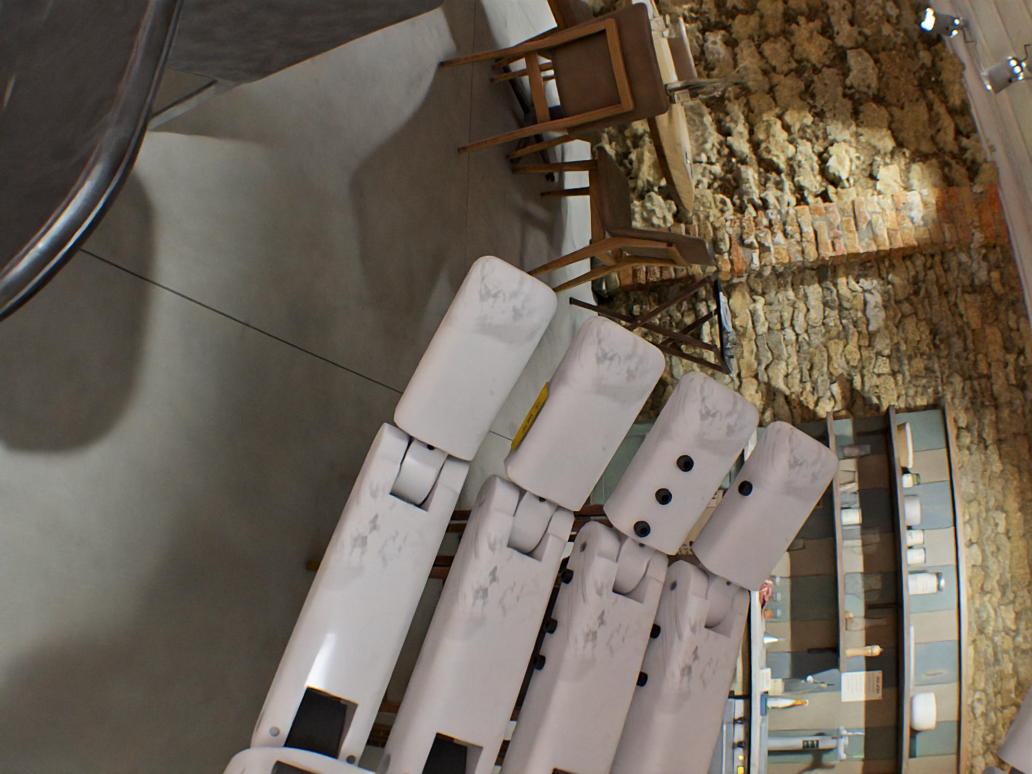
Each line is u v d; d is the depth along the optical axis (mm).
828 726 3113
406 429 105
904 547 2987
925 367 3437
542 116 2618
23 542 981
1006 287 3309
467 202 2742
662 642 119
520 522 112
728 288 4000
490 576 105
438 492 106
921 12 3870
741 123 4218
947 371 3367
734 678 2968
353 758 89
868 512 3317
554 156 3866
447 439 105
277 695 89
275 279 1667
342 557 98
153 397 1290
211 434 1426
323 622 93
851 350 3607
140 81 346
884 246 3554
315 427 1756
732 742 2878
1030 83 2869
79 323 1139
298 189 1775
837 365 3629
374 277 2078
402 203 2271
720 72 4330
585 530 122
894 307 3557
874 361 3546
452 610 103
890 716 2995
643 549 117
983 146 3504
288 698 88
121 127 333
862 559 3271
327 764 78
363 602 96
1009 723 2782
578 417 107
